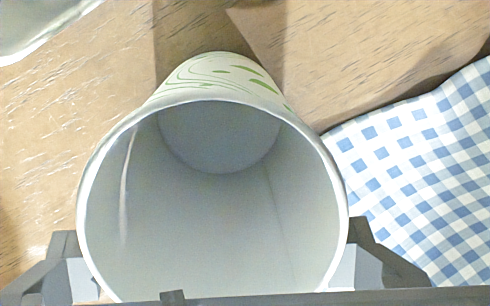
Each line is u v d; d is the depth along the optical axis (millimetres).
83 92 319
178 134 319
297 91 319
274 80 317
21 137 326
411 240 342
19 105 321
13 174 331
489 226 340
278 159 306
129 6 306
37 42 235
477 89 317
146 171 288
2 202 336
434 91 313
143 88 318
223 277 257
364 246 232
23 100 320
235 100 206
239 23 309
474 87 317
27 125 324
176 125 317
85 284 236
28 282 219
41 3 302
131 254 246
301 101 320
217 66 267
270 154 317
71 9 261
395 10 307
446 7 307
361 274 236
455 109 318
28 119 323
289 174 287
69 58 314
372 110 322
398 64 315
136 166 278
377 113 320
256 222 282
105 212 239
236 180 317
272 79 317
